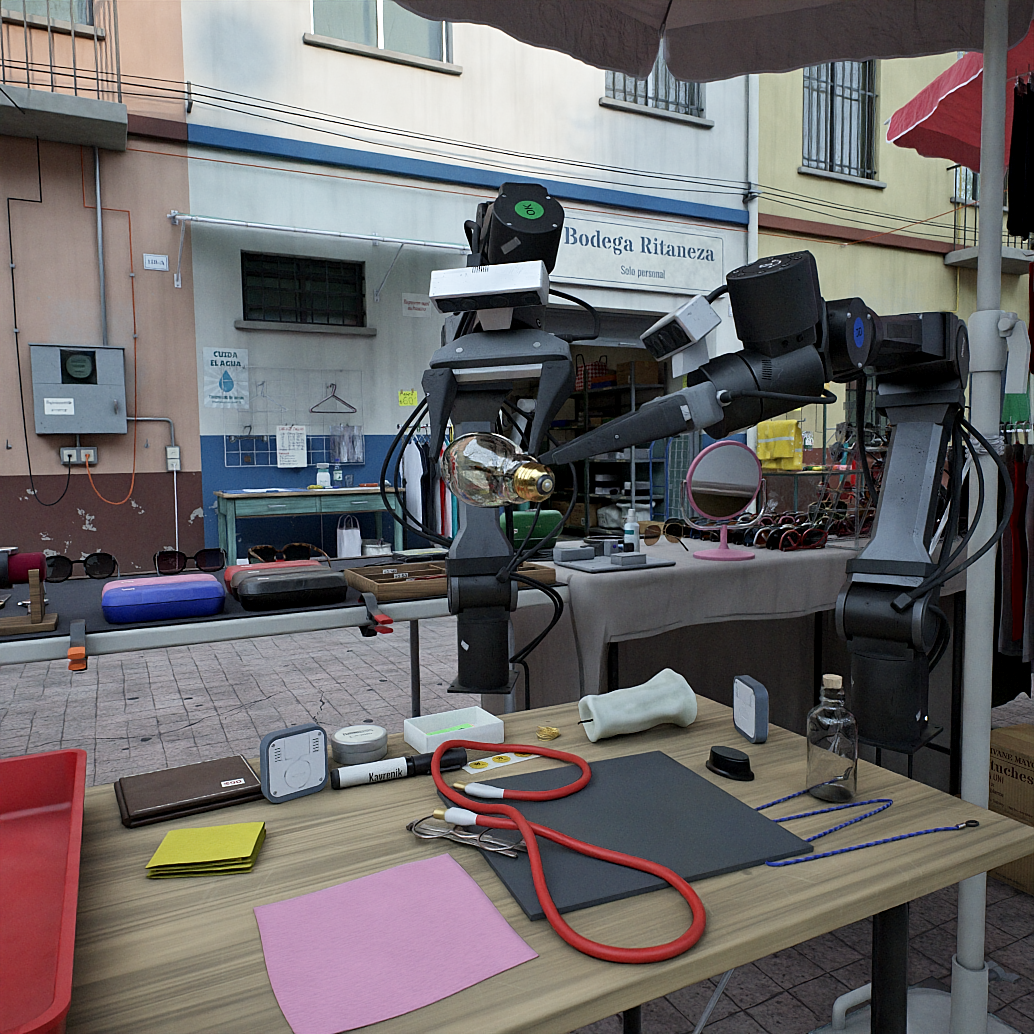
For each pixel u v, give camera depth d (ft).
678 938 1.557
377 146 20.003
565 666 5.302
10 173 16.632
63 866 1.898
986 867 1.935
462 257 21.182
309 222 19.377
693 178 24.353
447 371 2.145
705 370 1.923
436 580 4.368
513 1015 1.386
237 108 18.506
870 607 2.622
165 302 18.075
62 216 17.089
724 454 5.631
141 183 17.720
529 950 1.562
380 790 2.325
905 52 6.462
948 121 10.428
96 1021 1.387
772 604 5.633
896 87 27.981
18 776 2.165
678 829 2.025
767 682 8.121
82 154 17.186
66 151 17.052
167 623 3.753
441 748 2.429
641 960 1.511
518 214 2.114
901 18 6.413
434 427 2.048
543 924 1.652
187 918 1.693
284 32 18.866
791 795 2.232
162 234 17.966
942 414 2.770
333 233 15.467
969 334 3.409
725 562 5.482
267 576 4.145
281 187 19.042
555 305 22.834
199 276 18.358
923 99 9.156
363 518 20.406
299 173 19.206
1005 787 6.054
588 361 32.494
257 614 3.935
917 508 2.695
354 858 1.935
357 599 4.304
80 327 17.360
